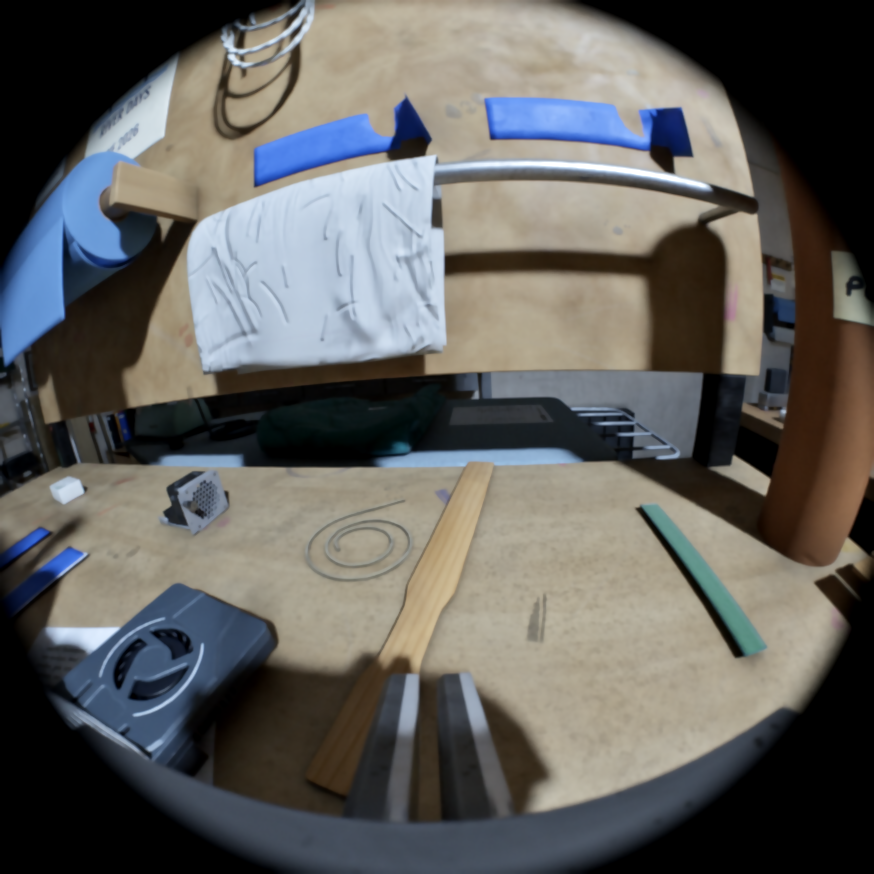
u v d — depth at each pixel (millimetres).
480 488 290
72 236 148
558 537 217
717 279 221
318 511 277
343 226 179
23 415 1608
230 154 234
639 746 77
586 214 226
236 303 205
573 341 265
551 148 209
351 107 212
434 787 78
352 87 203
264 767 80
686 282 229
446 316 273
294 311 200
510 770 81
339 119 217
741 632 103
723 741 63
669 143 181
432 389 575
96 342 328
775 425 482
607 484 279
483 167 170
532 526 234
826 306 96
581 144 203
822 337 105
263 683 119
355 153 229
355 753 89
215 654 106
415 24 167
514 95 193
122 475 384
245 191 249
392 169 172
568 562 191
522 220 236
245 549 224
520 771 80
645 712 90
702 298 230
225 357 226
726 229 201
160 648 103
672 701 90
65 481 310
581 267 243
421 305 199
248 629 123
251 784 71
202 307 209
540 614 155
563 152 208
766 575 134
